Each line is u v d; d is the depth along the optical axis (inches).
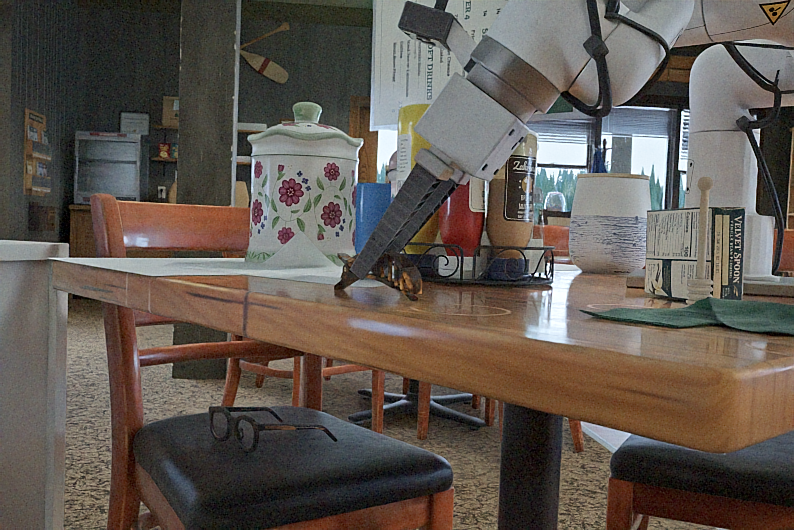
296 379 104.06
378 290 28.33
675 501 48.46
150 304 31.24
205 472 41.13
